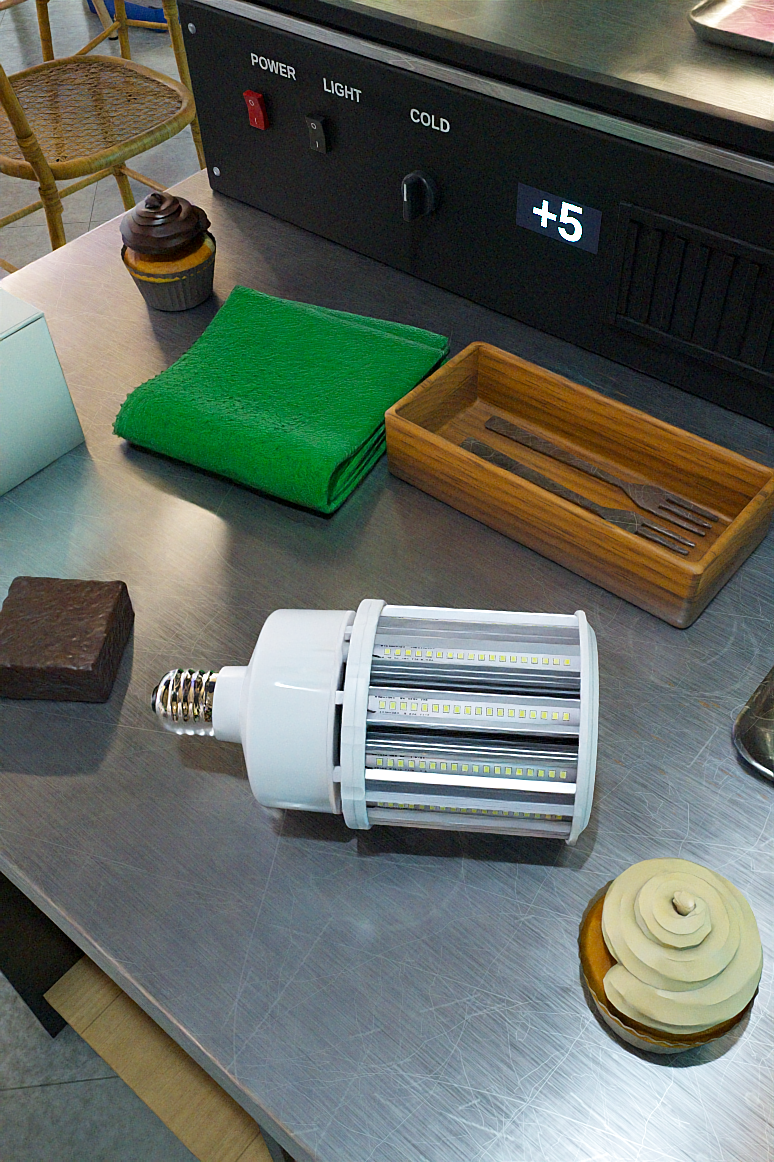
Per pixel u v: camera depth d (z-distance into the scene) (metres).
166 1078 1.177
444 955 0.437
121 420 0.651
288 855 0.469
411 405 0.610
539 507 0.557
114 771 0.502
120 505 0.623
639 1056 0.408
